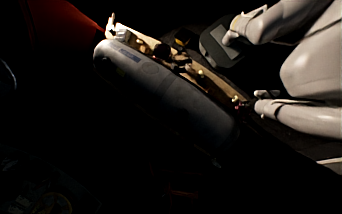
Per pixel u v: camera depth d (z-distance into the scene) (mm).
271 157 1201
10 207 1105
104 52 547
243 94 1146
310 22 240
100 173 2324
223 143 477
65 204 922
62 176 899
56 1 634
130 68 526
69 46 743
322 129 185
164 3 1136
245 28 344
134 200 2197
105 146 1368
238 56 831
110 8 1327
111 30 802
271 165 1201
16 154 926
